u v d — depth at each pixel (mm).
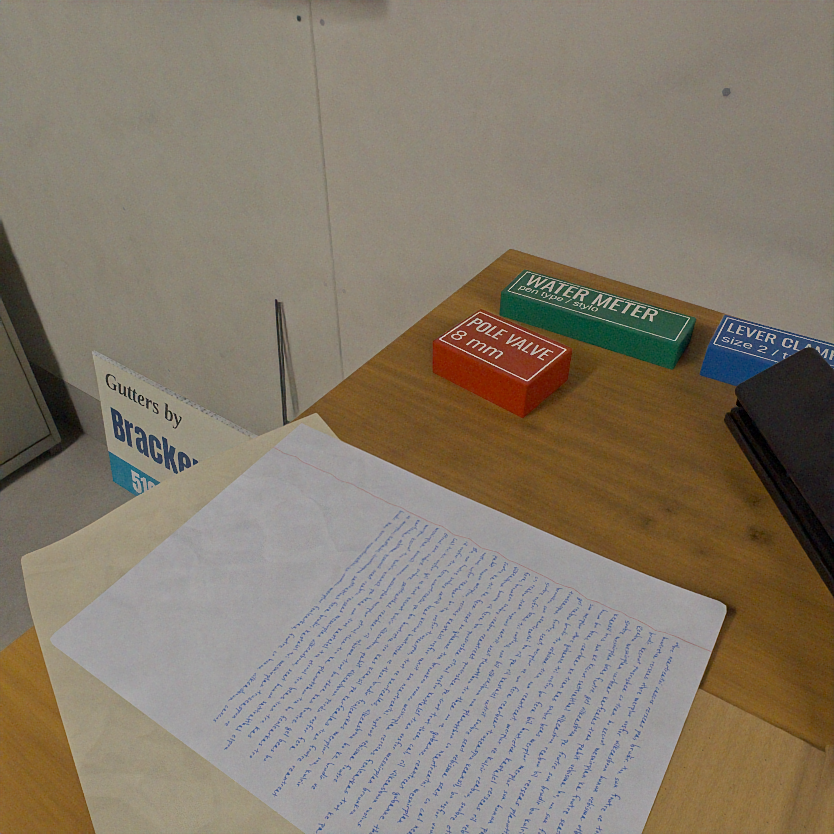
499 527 451
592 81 603
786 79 523
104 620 403
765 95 536
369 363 583
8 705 368
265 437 517
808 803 327
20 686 376
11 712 366
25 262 1403
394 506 466
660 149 601
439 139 718
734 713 358
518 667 379
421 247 806
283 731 355
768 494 472
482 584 419
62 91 1037
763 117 545
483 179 714
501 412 536
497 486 480
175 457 1401
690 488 477
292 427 525
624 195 640
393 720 358
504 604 409
